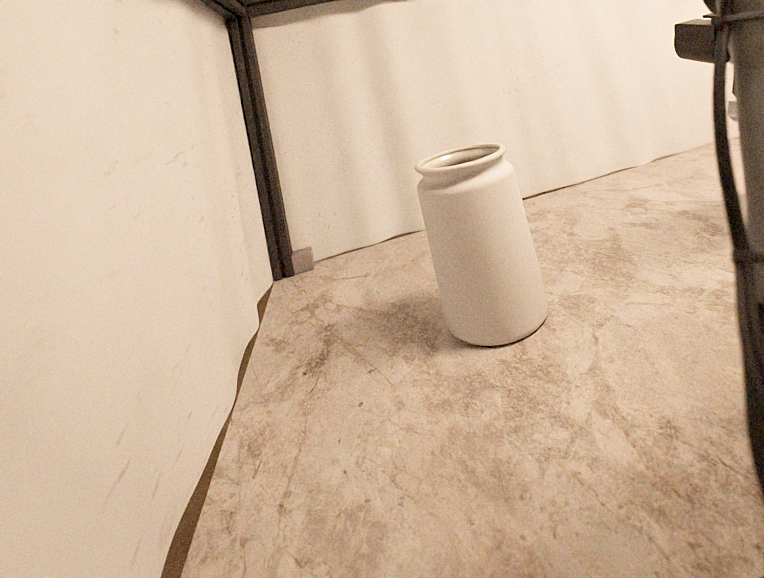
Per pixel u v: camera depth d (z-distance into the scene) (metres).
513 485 0.386
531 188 1.110
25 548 0.251
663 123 1.178
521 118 1.135
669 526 0.328
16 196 0.297
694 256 0.671
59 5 0.385
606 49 1.182
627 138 1.147
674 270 0.647
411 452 0.444
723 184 0.241
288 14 1.097
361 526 0.382
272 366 0.644
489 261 0.581
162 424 0.433
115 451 0.342
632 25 1.216
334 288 0.847
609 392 0.460
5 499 0.248
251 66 1.014
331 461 0.456
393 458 0.442
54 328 0.303
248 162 0.968
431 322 0.660
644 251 0.718
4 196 0.288
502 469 0.403
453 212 0.596
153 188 0.508
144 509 0.370
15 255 0.286
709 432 0.392
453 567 0.335
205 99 0.763
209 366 0.547
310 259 0.963
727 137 0.249
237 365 0.651
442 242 0.605
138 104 0.512
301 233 1.008
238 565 0.374
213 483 0.463
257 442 0.505
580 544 0.330
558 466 0.394
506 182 0.613
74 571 0.278
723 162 0.246
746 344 0.192
